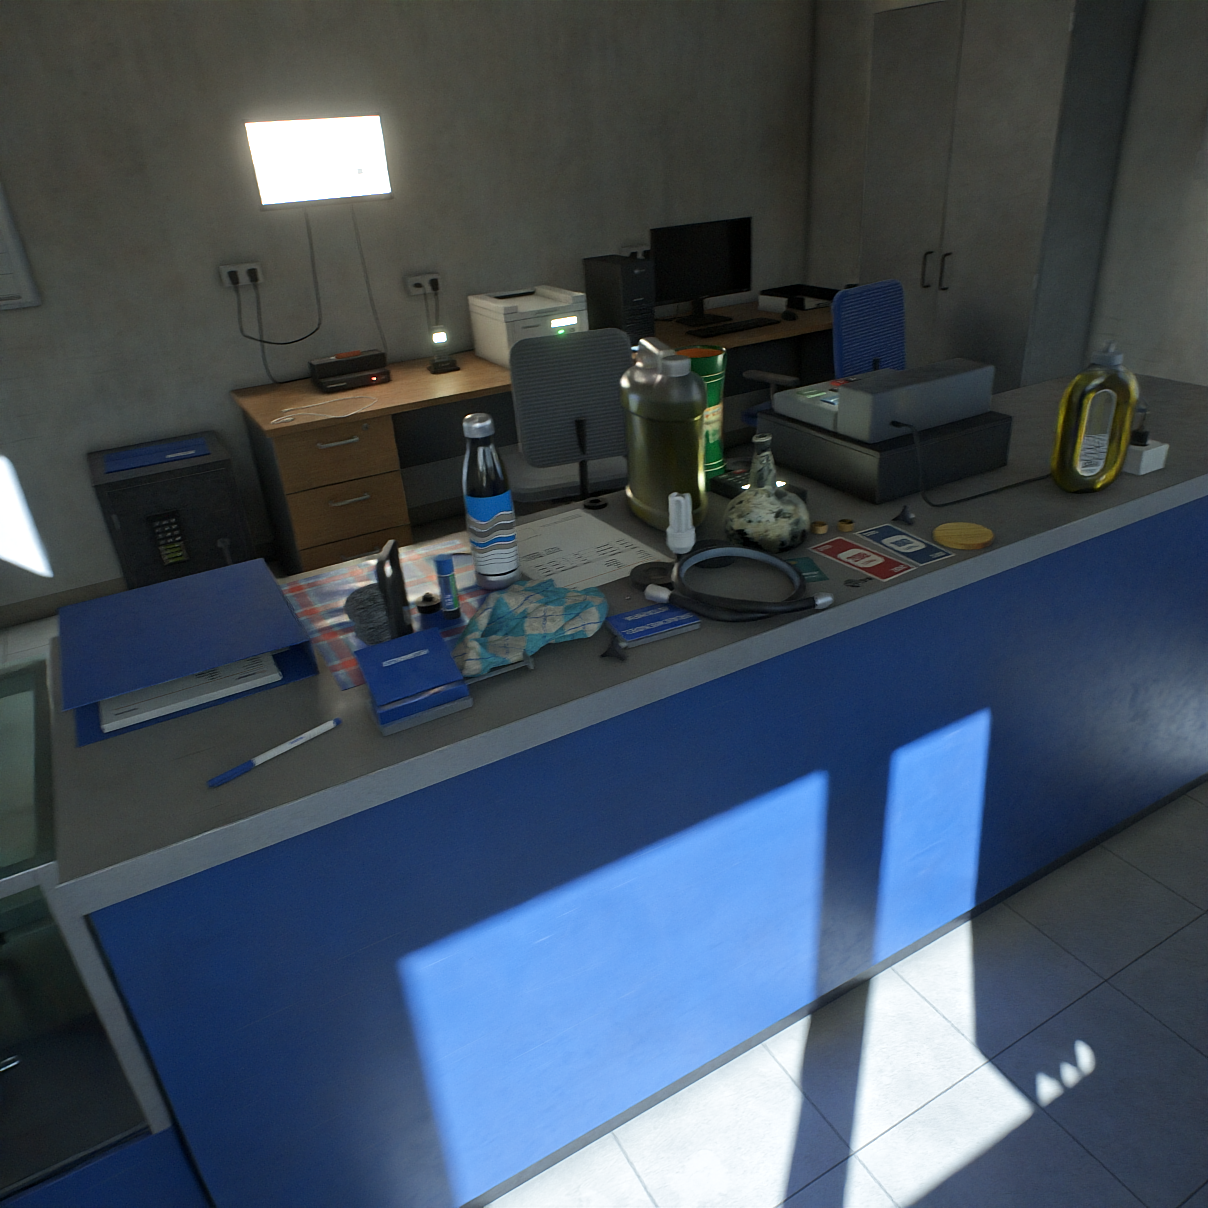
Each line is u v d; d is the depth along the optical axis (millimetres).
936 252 3632
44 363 3303
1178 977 1841
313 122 3364
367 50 3442
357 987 1167
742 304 4642
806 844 1530
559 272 4135
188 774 1042
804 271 4795
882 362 3596
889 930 1767
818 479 1733
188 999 1050
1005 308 3431
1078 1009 1790
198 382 3573
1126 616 1771
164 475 3218
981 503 1607
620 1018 1456
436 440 4066
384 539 3475
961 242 3520
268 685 1201
